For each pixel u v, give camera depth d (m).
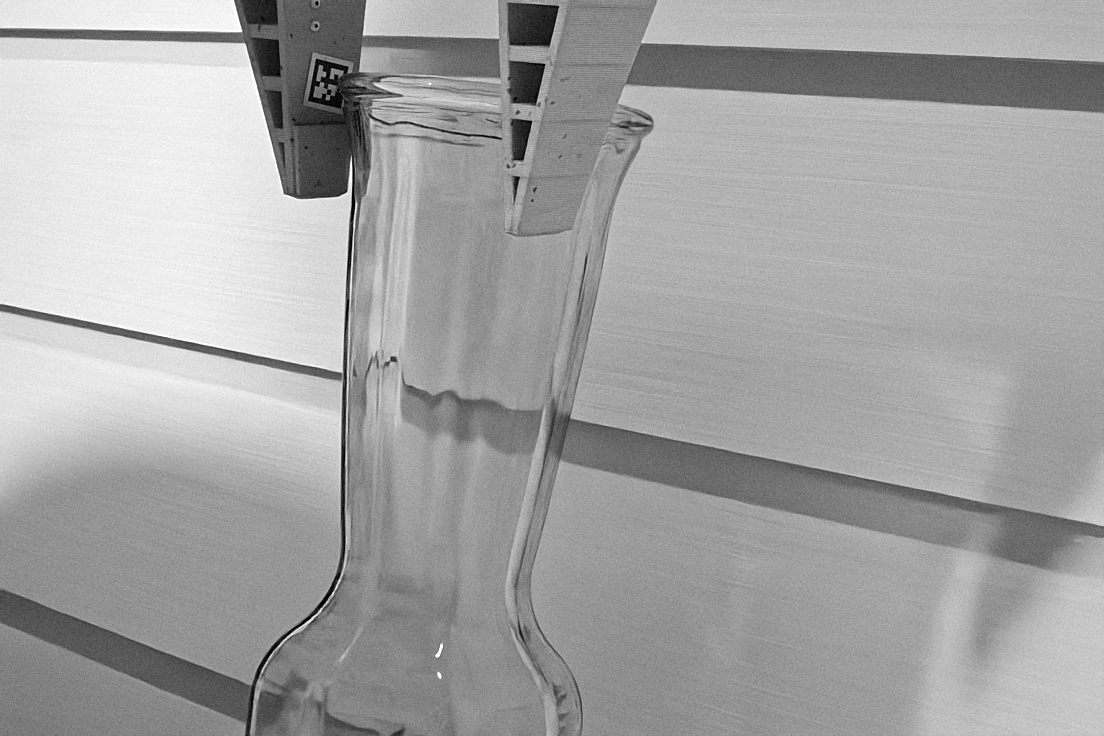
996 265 0.573
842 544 0.607
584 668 0.669
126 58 0.868
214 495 0.807
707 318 0.641
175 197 0.833
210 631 0.799
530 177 0.460
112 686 0.850
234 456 0.801
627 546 0.662
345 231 0.760
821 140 0.619
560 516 0.683
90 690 0.861
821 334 0.611
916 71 0.598
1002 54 0.571
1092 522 0.545
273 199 0.791
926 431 0.583
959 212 0.583
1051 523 0.561
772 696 0.618
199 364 0.822
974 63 0.585
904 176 0.597
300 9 0.510
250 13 0.520
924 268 0.589
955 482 0.575
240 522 0.794
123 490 0.847
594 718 0.664
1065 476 0.552
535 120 0.455
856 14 0.606
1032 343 0.563
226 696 0.800
